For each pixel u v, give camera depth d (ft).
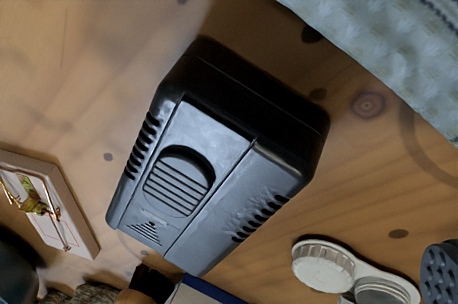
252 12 0.494
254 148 0.483
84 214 1.027
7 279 1.196
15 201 0.979
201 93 0.481
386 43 0.397
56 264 1.350
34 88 0.752
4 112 0.844
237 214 0.584
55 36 0.643
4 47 0.705
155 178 0.581
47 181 0.904
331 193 0.655
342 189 0.640
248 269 0.915
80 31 0.616
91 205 0.981
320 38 0.484
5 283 1.187
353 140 0.569
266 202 0.542
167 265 1.051
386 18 0.382
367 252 0.723
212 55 0.519
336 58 0.495
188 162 0.529
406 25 0.378
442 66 0.389
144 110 0.684
